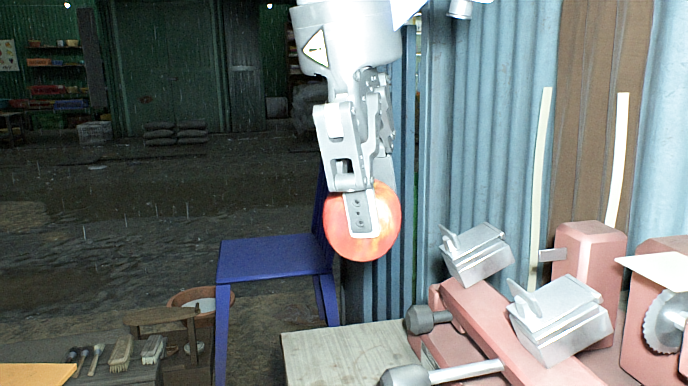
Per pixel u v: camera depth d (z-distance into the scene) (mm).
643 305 415
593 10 740
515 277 1113
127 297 2513
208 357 1807
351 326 626
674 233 683
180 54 8241
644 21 665
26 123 9669
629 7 671
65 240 3397
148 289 2592
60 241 3376
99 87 8054
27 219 3896
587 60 760
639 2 663
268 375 1832
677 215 677
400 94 1457
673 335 357
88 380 1438
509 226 1110
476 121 1247
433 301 556
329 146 312
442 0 1306
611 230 469
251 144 7380
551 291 357
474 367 378
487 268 463
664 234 701
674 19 652
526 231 1040
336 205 375
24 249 3239
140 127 8408
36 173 5638
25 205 4305
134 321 1765
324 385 512
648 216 718
